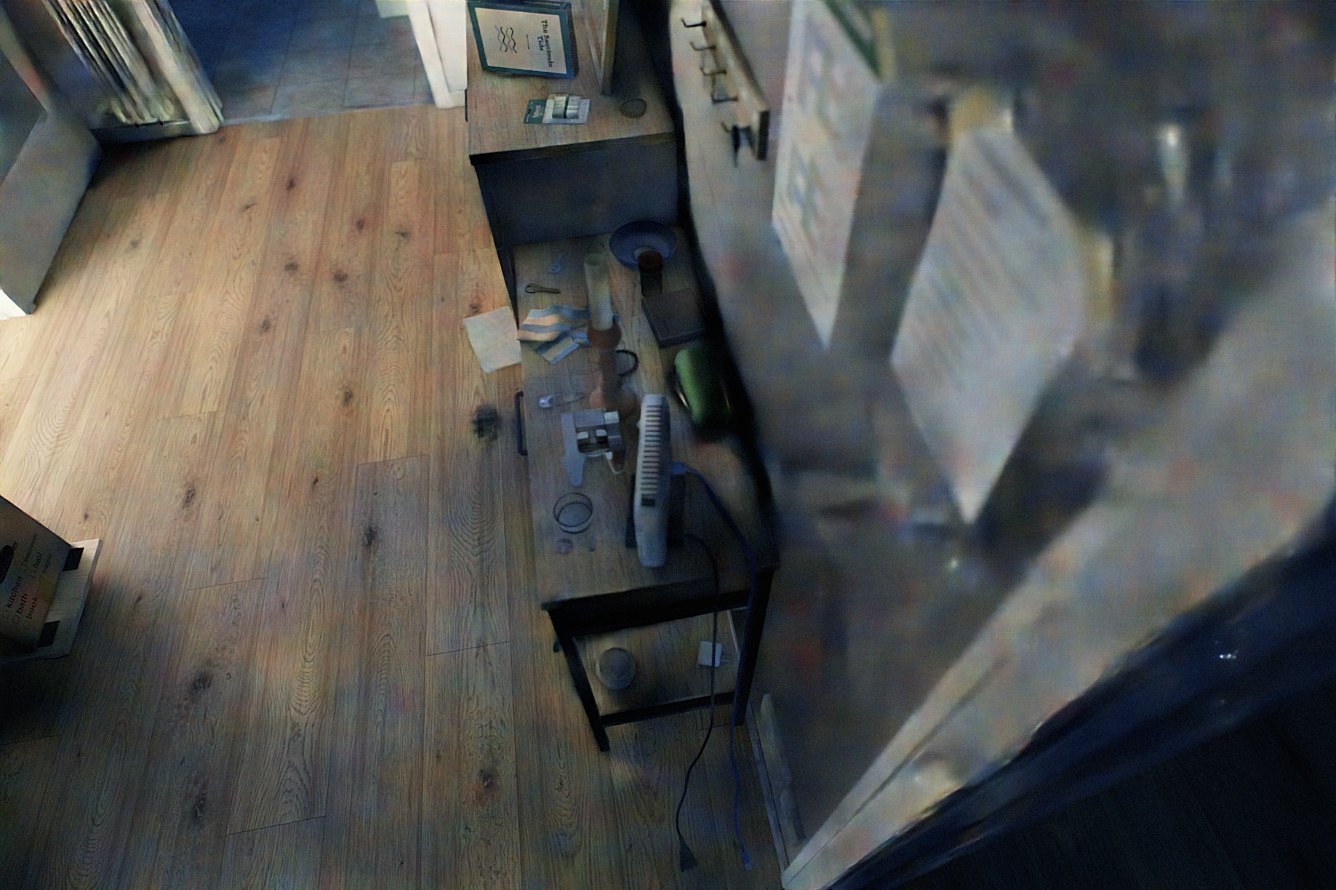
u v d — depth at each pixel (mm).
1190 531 283
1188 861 1495
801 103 688
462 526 1974
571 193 1422
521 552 1926
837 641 851
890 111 509
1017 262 386
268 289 2529
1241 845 1510
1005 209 390
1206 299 274
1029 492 410
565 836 1538
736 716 1597
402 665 1755
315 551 1937
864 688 775
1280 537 244
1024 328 389
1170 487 286
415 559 1919
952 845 755
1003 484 436
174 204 2814
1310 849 1504
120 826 1562
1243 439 253
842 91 586
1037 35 345
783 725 1280
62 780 1617
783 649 1177
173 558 1931
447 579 1884
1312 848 1505
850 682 824
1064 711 389
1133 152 298
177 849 1535
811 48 640
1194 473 276
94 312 2475
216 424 2189
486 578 1884
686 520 1058
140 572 1909
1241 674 358
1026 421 403
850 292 639
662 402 985
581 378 1218
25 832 1558
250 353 2355
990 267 413
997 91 383
